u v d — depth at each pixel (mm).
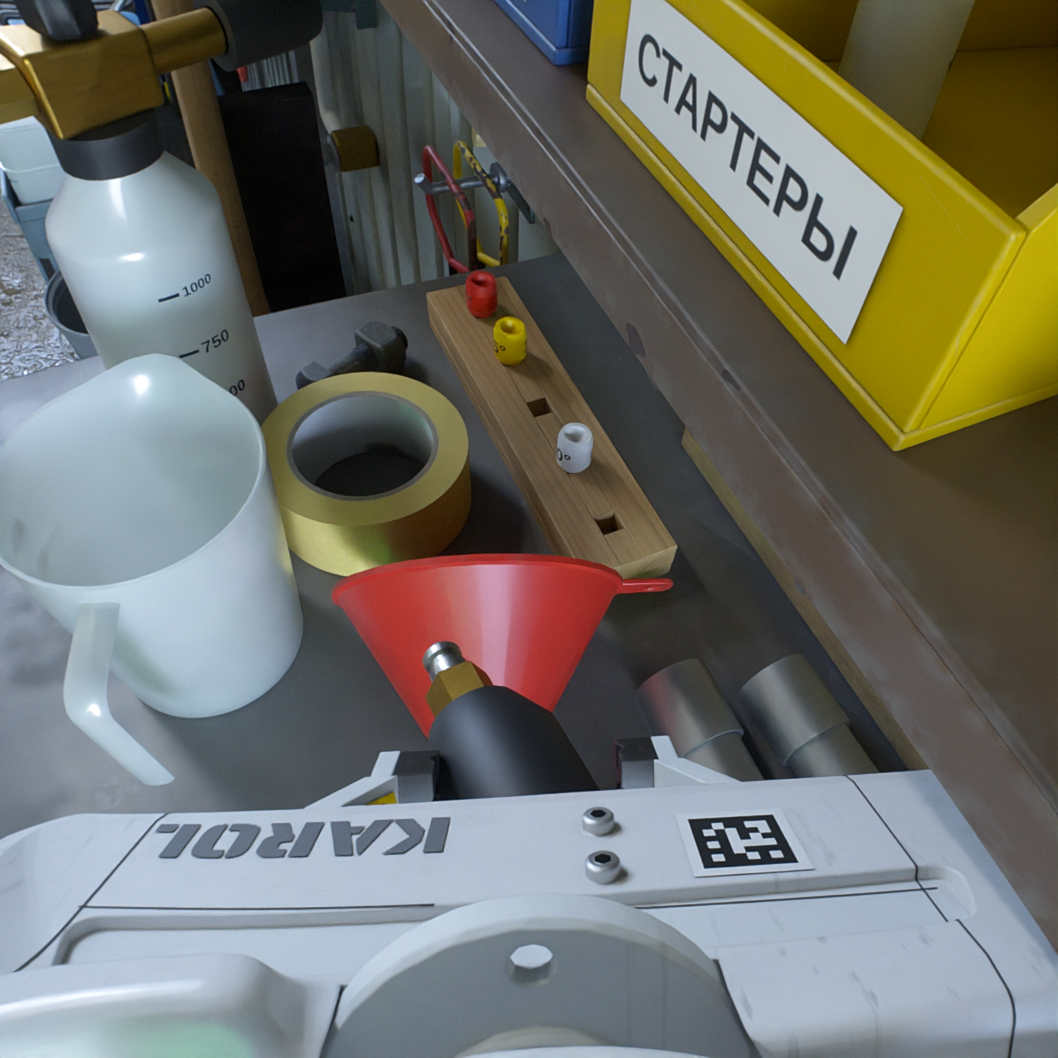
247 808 396
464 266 728
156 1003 95
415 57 891
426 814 161
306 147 852
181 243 392
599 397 586
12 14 1316
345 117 1333
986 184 164
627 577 482
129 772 398
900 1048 107
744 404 128
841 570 118
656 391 596
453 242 976
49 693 415
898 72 154
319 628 456
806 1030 106
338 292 1006
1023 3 200
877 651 116
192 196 397
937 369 109
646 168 159
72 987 96
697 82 134
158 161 384
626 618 482
